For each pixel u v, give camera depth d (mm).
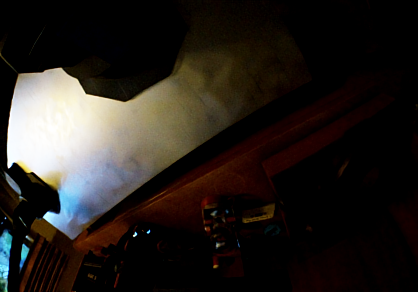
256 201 391
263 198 384
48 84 176
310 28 440
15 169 302
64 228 529
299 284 363
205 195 383
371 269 194
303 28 459
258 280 125
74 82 187
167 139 265
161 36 149
